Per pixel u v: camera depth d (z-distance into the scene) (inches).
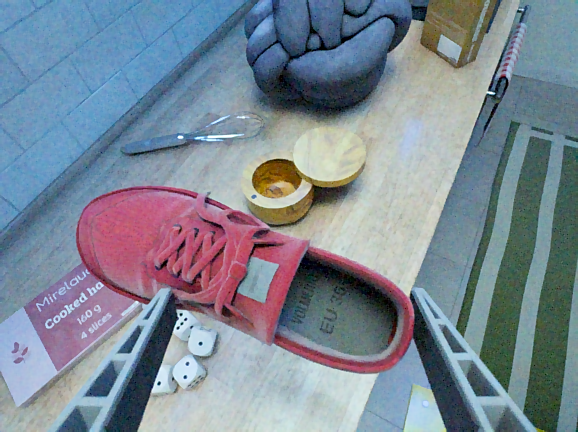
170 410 16.97
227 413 16.68
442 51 29.06
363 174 23.63
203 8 31.16
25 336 18.99
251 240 5.48
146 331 4.93
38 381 17.64
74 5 21.72
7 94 20.29
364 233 21.22
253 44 22.35
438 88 27.52
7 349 18.68
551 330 50.14
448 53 28.60
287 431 16.06
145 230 6.54
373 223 21.54
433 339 4.83
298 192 20.13
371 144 25.00
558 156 66.57
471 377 4.48
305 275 6.80
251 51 22.78
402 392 47.93
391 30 21.16
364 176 23.53
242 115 27.89
